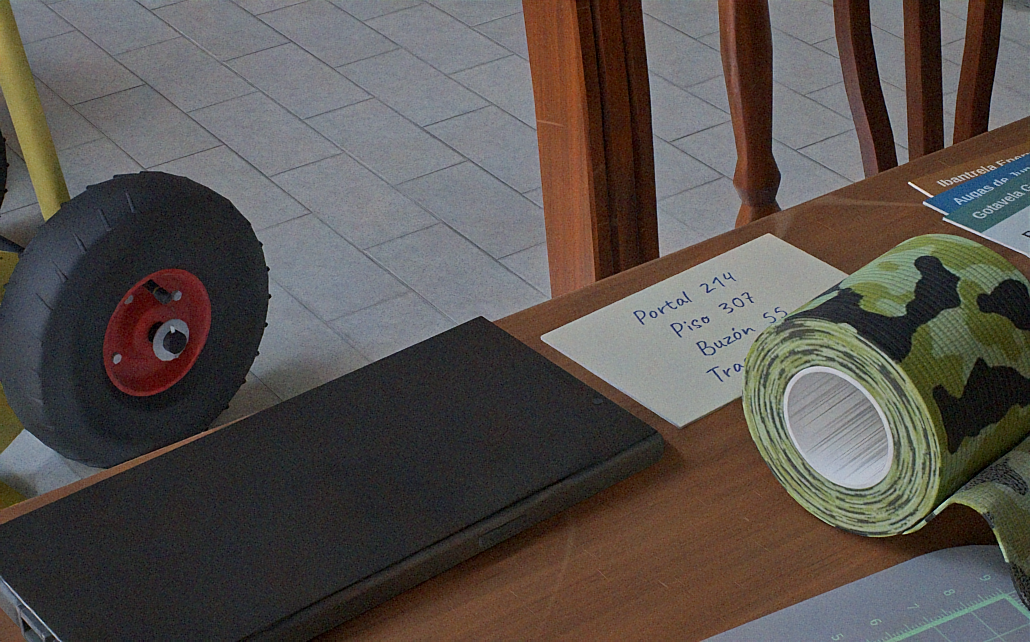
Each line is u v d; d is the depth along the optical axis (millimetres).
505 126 2313
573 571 460
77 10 2629
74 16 2613
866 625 437
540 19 762
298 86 2417
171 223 1665
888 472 451
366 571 448
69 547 458
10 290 1638
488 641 441
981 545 459
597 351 535
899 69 2411
